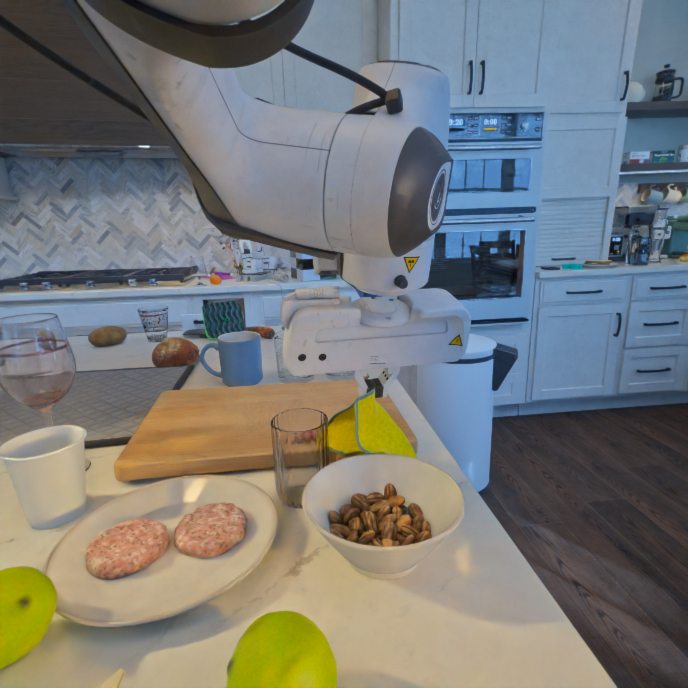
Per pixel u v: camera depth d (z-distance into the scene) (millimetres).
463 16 2233
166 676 348
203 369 1049
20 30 254
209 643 373
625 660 1351
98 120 2176
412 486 499
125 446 636
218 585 407
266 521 488
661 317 2795
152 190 2800
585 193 2745
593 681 338
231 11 147
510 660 353
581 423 2812
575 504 2043
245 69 2432
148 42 170
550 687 334
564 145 2664
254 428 683
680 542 1811
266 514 499
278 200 314
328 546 474
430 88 346
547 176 2697
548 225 2790
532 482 2211
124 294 2318
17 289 2354
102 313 2347
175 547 468
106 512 513
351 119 306
